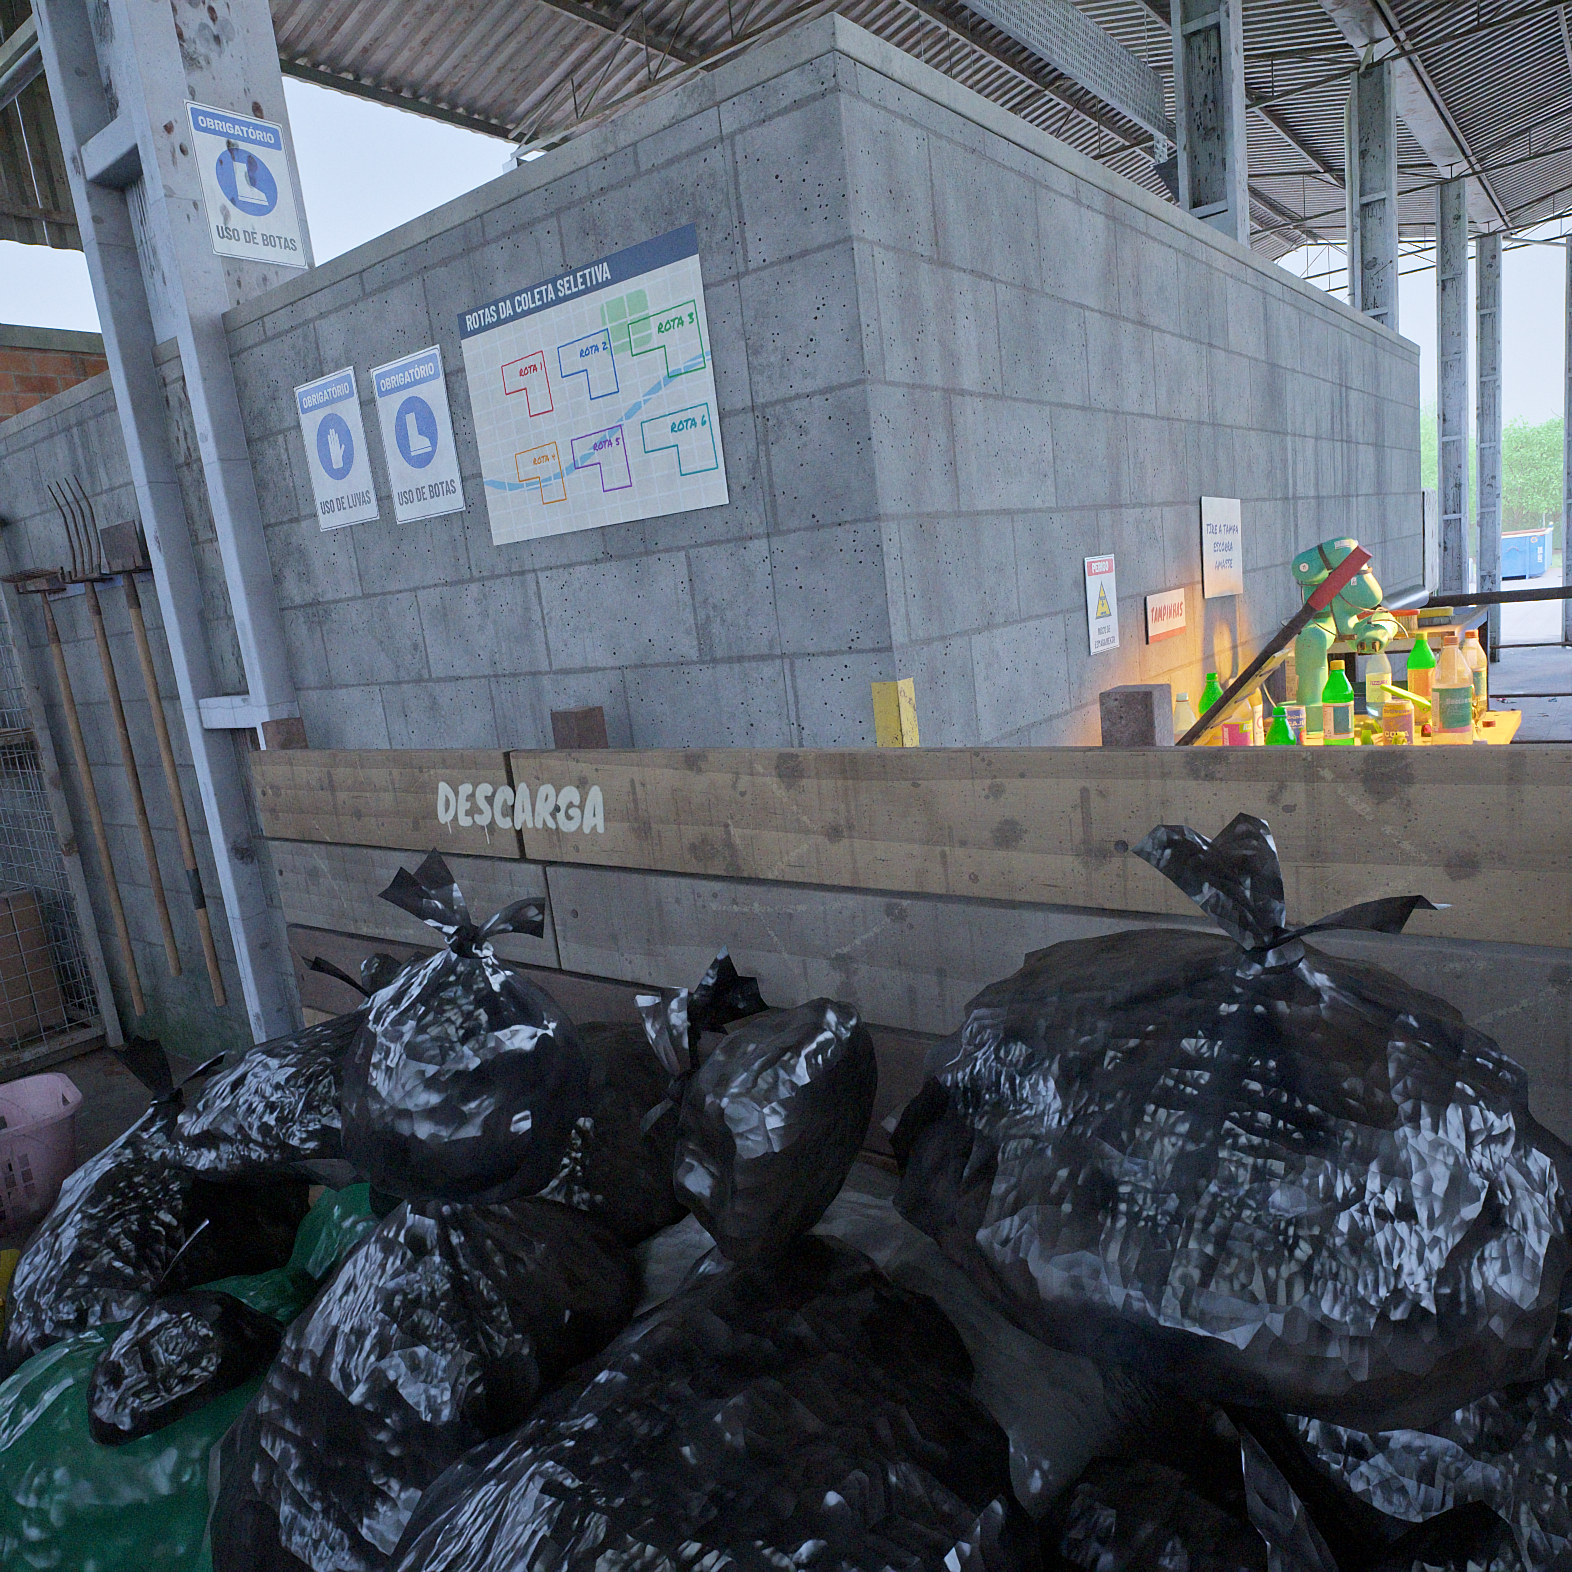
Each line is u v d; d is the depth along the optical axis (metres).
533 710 2.290
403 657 2.519
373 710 2.635
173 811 3.226
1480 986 1.182
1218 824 1.313
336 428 2.480
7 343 9.344
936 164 1.816
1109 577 2.416
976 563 1.952
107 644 3.301
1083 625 2.324
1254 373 3.261
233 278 2.686
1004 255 2.010
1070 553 2.265
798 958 1.751
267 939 3.170
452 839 2.235
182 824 3.229
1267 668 2.177
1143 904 1.391
